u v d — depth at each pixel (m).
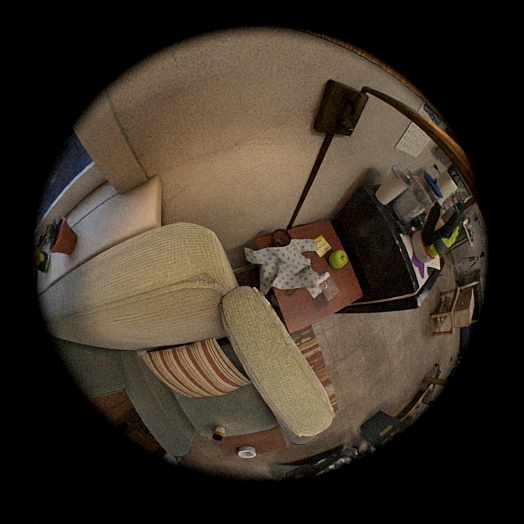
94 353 0.226
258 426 0.442
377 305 0.529
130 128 0.122
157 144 0.180
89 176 0.175
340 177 0.450
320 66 0.103
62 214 0.169
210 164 0.274
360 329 1.057
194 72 0.090
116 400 0.427
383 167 0.431
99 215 0.194
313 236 0.656
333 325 1.066
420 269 0.354
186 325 0.171
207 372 0.397
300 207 0.551
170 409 0.395
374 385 0.843
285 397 0.104
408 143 0.283
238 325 0.141
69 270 0.148
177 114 0.148
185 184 0.295
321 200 0.567
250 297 0.157
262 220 0.572
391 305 0.446
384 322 1.078
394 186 0.343
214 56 0.073
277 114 0.206
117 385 0.250
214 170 0.292
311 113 0.211
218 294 0.172
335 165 0.385
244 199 0.423
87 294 0.093
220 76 0.111
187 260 0.124
